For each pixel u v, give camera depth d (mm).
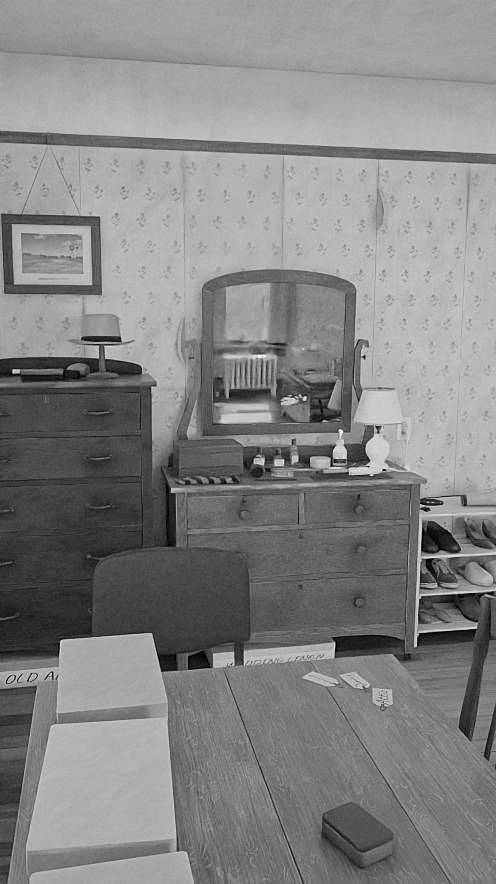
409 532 3390
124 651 1544
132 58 3352
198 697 1597
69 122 3366
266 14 2862
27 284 3412
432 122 3660
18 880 1076
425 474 3931
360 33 3048
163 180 3475
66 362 3441
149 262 3519
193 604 2396
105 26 2985
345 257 3683
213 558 2399
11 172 3353
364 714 1531
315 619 3374
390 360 3803
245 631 2392
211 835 1171
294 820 1207
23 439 3056
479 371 3899
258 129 3518
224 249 3572
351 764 1359
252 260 3604
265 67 3465
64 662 1493
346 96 3568
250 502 3237
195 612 2396
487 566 3847
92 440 3106
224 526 3233
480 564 4068
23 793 1272
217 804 1246
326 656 3480
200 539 3222
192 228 3531
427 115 3651
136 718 1333
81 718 1313
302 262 3648
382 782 1307
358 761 1368
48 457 3085
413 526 3388
